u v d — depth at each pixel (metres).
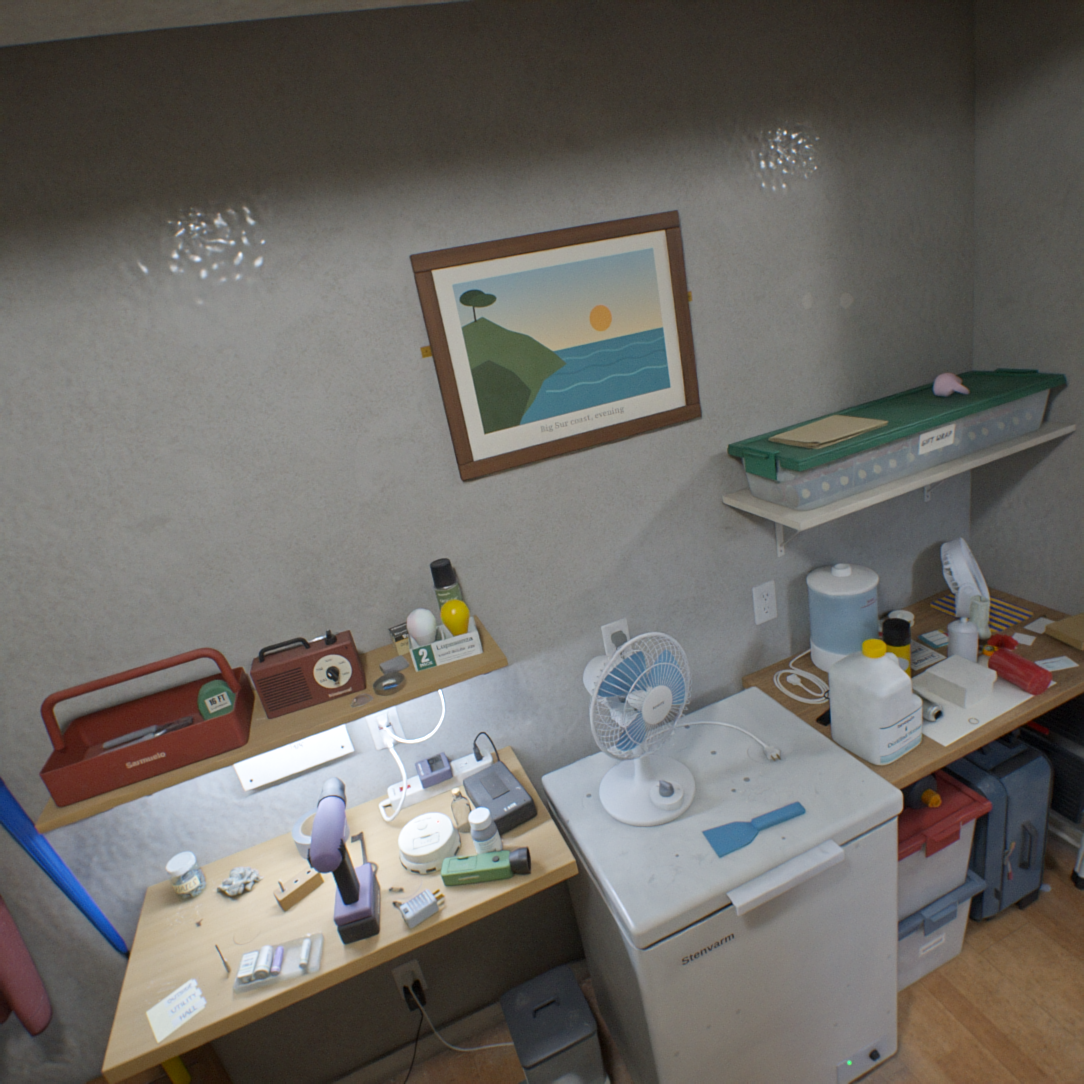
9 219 1.073
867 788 1.337
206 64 1.109
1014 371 1.717
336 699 1.306
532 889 1.267
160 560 1.284
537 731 1.683
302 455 1.324
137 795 1.150
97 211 1.110
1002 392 1.569
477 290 1.348
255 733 1.246
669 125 1.404
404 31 1.195
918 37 1.552
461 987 1.817
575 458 1.527
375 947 1.187
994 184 1.670
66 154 1.077
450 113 1.256
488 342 1.382
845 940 1.377
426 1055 1.823
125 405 1.197
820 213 1.582
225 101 1.132
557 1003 1.525
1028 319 1.692
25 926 1.372
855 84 1.527
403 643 1.422
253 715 1.310
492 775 1.489
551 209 1.366
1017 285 1.693
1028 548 1.878
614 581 1.646
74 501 1.208
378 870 1.359
